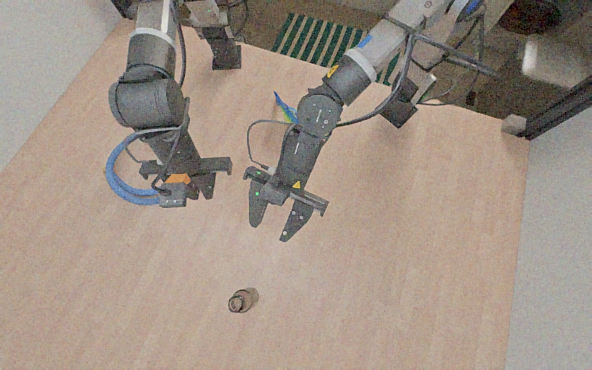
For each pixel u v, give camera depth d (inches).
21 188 27.66
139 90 12.59
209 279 24.58
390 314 23.47
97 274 24.84
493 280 24.26
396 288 24.14
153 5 14.74
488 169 27.72
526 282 22.88
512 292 23.92
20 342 23.11
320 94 14.48
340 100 15.14
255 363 22.40
